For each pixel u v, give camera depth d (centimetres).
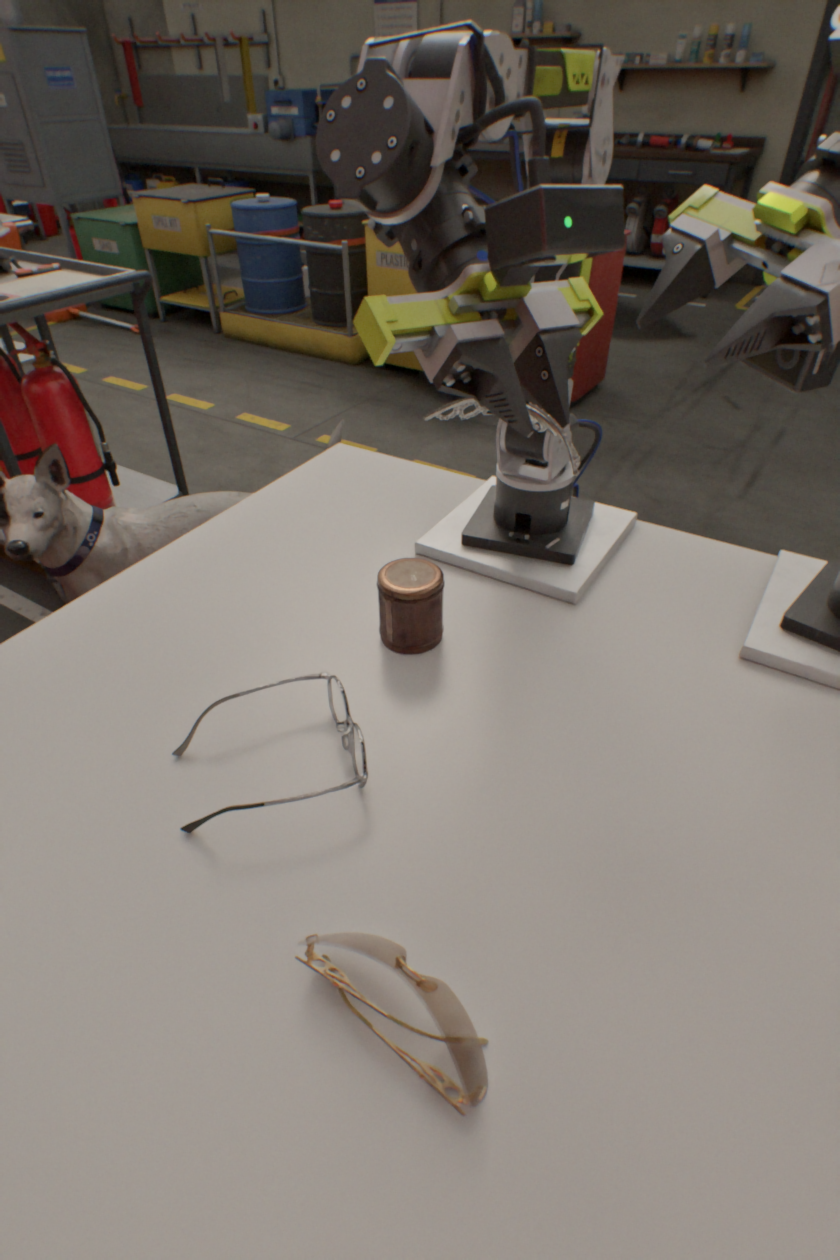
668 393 363.7
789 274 41.9
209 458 306.5
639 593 82.2
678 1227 37.3
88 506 163.3
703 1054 43.8
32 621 216.4
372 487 103.5
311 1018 45.6
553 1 516.6
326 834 56.6
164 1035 44.9
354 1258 36.4
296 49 637.7
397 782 60.6
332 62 626.4
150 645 75.3
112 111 764.8
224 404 355.9
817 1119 41.1
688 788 59.9
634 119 527.6
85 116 460.6
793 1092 42.2
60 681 71.0
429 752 63.3
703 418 337.6
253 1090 42.4
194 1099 42.1
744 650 72.2
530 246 38.0
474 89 42.4
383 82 39.5
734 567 86.3
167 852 55.4
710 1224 37.4
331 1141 40.4
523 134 62.5
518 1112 41.4
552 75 51.1
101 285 181.8
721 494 277.6
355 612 79.7
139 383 380.6
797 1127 40.8
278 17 631.4
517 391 44.1
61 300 183.8
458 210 44.9
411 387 373.2
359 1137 40.5
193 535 93.1
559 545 84.6
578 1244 36.8
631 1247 36.7
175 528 167.0
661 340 434.1
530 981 47.4
